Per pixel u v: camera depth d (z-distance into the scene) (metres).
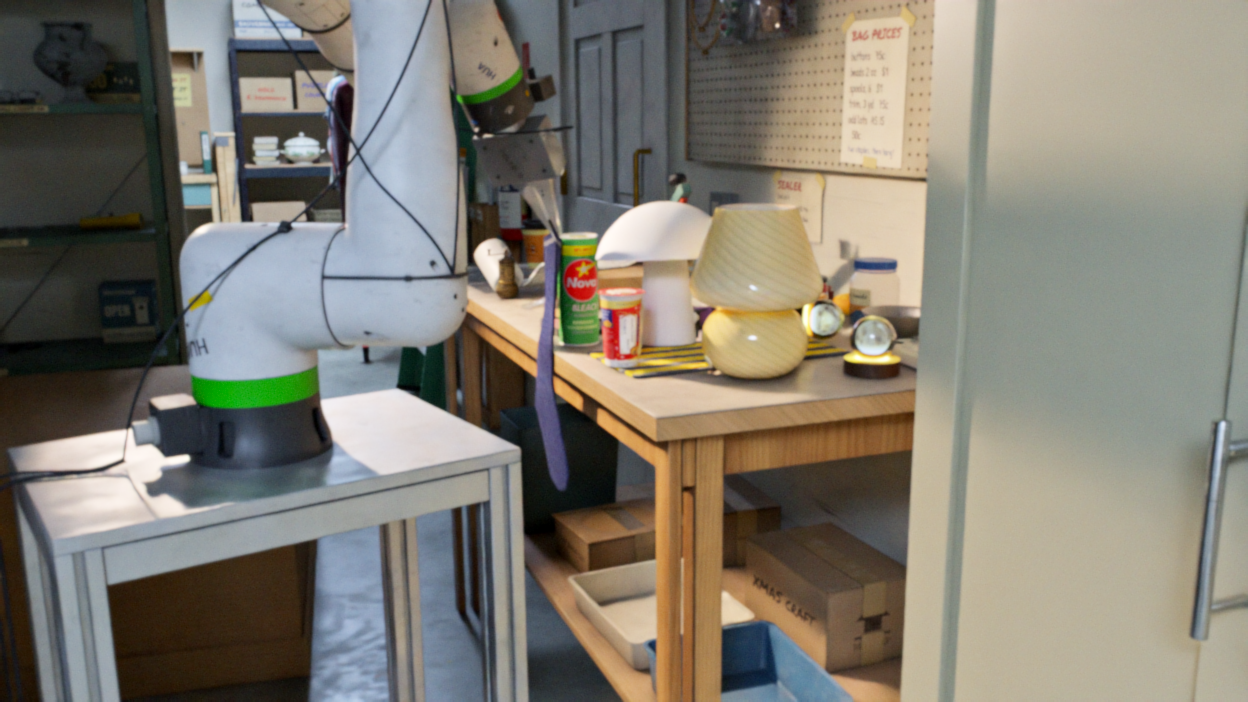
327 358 6.008
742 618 2.122
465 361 2.764
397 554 1.517
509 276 2.282
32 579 1.259
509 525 1.255
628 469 3.553
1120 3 0.812
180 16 7.825
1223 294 0.751
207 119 7.982
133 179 3.889
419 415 1.381
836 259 2.271
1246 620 0.746
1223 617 0.763
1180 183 0.776
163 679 2.494
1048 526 0.931
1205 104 0.751
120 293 3.789
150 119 3.459
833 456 1.563
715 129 2.656
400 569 1.523
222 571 2.489
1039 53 0.894
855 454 1.575
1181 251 0.780
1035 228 0.915
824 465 2.387
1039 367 0.924
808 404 1.465
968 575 1.037
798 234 1.520
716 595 1.508
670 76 2.976
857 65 2.068
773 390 1.513
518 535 1.259
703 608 1.505
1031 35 0.900
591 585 2.296
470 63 1.528
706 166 2.813
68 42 3.422
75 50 3.419
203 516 1.052
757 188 2.566
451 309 1.149
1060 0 0.867
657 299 1.772
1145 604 0.838
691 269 2.261
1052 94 0.884
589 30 3.547
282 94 7.736
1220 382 0.759
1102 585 0.878
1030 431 0.941
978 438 1.007
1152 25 0.787
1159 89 0.786
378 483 1.149
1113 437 0.854
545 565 2.502
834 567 2.078
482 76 1.541
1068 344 0.891
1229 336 0.749
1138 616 0.846
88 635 1.018
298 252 1.136
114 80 3.679
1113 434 0.854
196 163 8.014
